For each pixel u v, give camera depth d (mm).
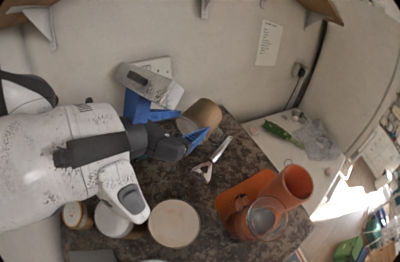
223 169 352
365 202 691
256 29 379
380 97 198
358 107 365
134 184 103
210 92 518
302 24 397
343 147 505
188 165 358
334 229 665
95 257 140
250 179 326
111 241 187
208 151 395
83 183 65
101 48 252
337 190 1015
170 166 352
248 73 520
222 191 306
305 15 357
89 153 65
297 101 896
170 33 309
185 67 405
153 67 330
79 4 129
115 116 99
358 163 1260
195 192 303
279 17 355
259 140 516
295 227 218
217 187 314
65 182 53
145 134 142
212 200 289
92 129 76
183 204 203
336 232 626
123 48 284
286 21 374
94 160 67
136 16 237
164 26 288
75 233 167
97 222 144
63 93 262
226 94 557
